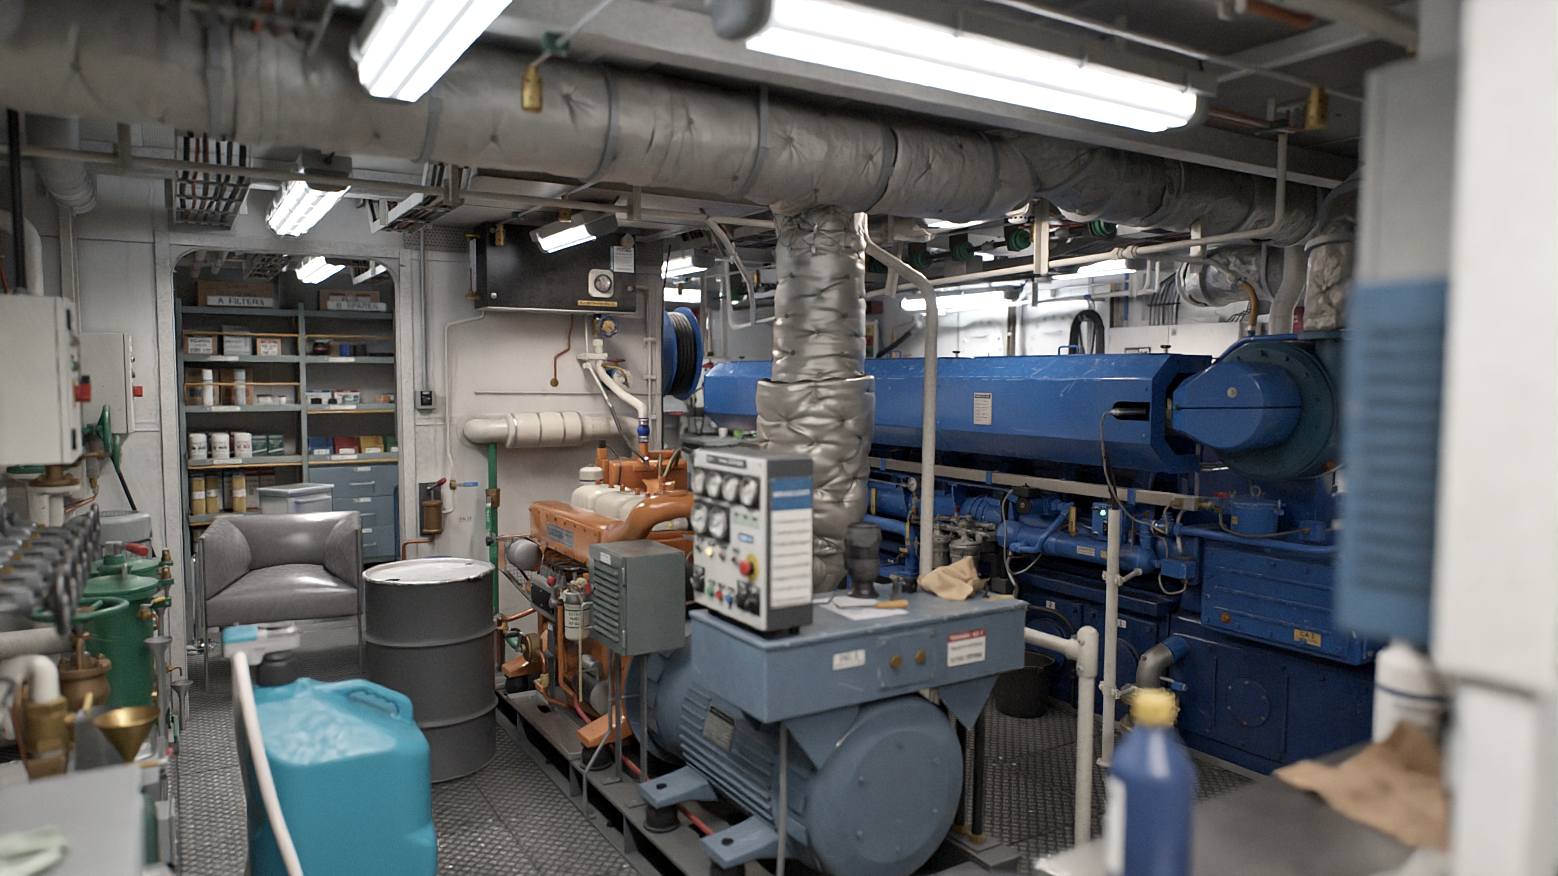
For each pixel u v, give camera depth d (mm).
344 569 4772
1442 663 798
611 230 3900
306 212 3581
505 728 4042
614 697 3246
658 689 3160
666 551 3012
